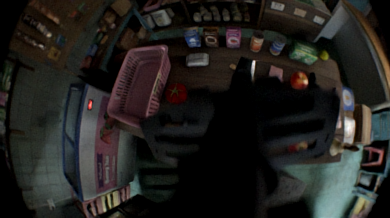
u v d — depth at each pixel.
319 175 0.768
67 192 0.590
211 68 0.489
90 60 0.866
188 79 0.503
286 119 0.053
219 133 0.055
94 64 0.826
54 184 0.450
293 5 0.693
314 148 0.051
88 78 0.947
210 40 0.463
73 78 0.820
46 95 0.506
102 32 0.946
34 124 0.360
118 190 1.048
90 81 0.975
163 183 1.201
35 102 0.376
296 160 0.058
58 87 0.645
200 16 1.346
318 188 0.723
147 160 1.302
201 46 0.523
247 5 1.214
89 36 0.871
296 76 0.340
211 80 0.478
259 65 0.443
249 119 0.060
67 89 0.764
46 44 0.365
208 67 0.493
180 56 0.541
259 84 0.053
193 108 0.070
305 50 0.335
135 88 0.562
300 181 0.359
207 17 1.331
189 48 0.536
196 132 0.075
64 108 0.745
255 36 0.383
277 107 0.066
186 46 0.543
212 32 0.409
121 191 1.201
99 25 0.945
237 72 0.161
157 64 0.557
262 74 0.433
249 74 0.157
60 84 0.665
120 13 0.894
